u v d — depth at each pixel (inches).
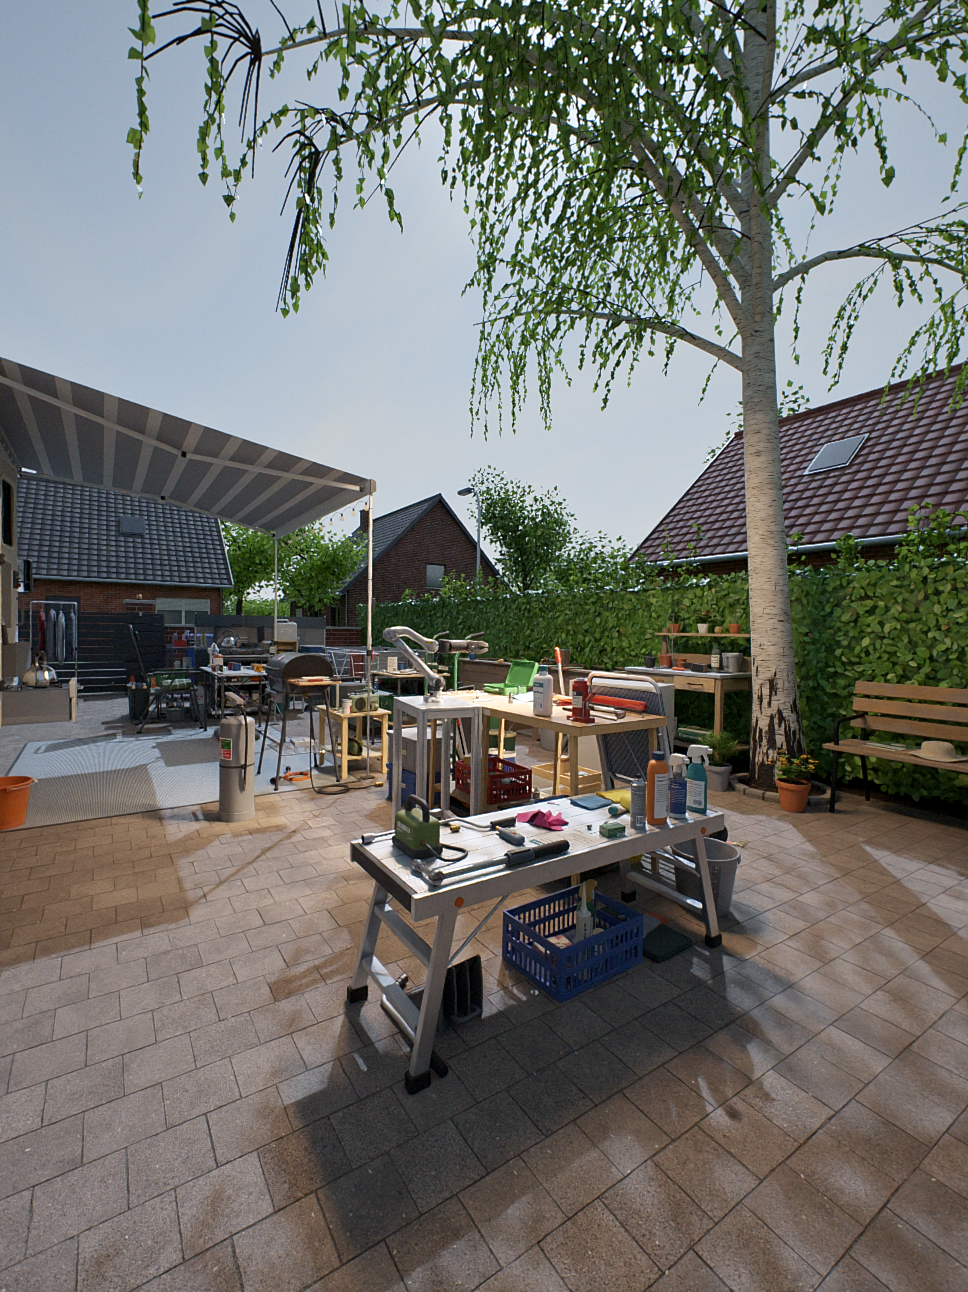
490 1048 62.86
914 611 156.13
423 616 389.78
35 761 190.47
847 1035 65.94
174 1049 62.19
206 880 103.26
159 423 149.31
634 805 76.21
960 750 146.92
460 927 88.16
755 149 137.84
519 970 76.96
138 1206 45.51
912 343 221.08
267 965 77.67
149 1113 54.08
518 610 302.58
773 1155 50.70
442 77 86.61
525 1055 61.91
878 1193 47.51
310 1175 48.17
